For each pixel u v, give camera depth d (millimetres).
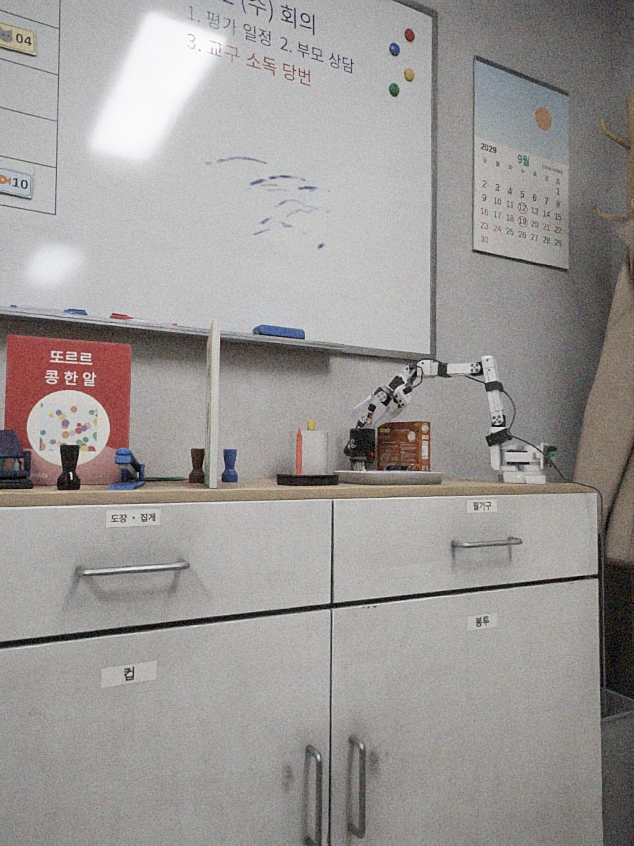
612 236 2032
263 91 1459
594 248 1995
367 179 1586
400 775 1046
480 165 1769
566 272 1931
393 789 1038
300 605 971
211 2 1408
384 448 1525
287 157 1482
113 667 839
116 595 844
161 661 869
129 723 847
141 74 1328
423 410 1657
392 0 1642
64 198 1247
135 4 1328
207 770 894
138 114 1322
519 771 1168
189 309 1357
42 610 802
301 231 1492
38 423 1005
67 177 1251
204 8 1399
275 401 1458
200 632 896
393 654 1048
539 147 1881
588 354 1965
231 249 1408
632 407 1508
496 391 1338
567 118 1942
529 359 1845
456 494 1150
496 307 1792
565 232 1921
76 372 1030
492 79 1801
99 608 834
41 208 1227
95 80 1284
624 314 1554
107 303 1277
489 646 1146
